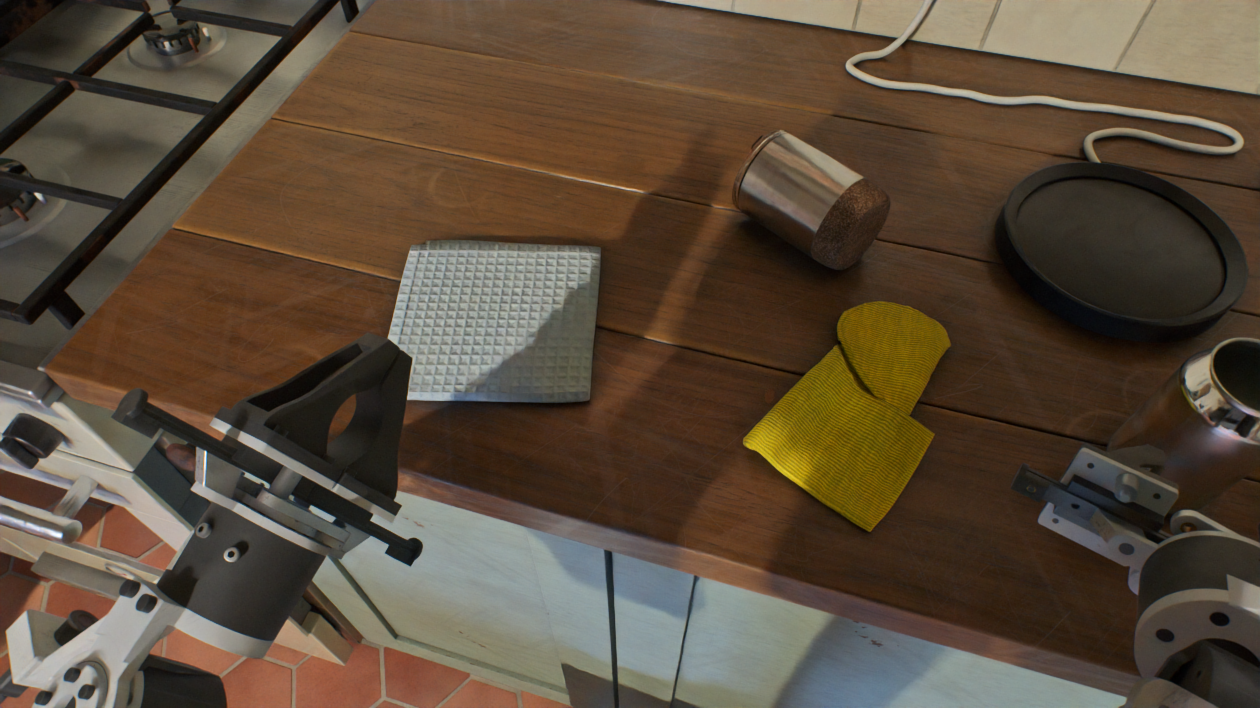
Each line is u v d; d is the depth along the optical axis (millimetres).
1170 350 582
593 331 584
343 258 640
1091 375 569
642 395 560
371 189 689
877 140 726
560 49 814
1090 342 586
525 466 527
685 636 783
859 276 626
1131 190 661
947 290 617
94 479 738
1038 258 615
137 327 598
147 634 312
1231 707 241
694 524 502
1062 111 750
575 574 709
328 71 793
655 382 567
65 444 687
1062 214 644
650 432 542
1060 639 458
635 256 640
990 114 748
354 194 685
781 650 733
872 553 490
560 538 649
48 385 592
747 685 855
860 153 715
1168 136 728
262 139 730
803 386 546
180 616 321
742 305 609
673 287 620
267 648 347
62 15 902
